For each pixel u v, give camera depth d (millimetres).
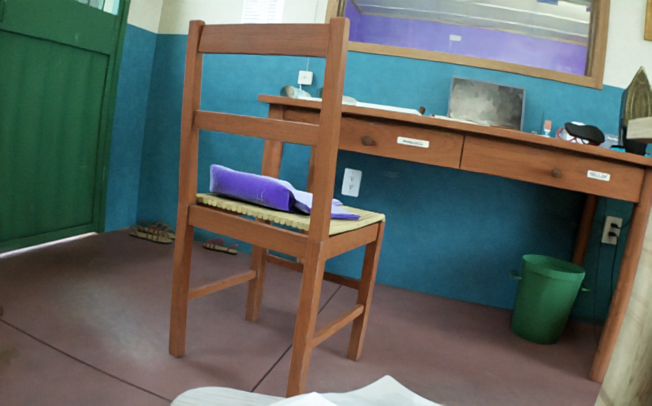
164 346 1221
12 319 1152
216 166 1157
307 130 923
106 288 1538
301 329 974
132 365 1086
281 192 1075
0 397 810
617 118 1758
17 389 855
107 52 1991
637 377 428
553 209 1879
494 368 1367
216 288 1289
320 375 1212
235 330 1410
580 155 1276
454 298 2037
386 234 2096
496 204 1947
